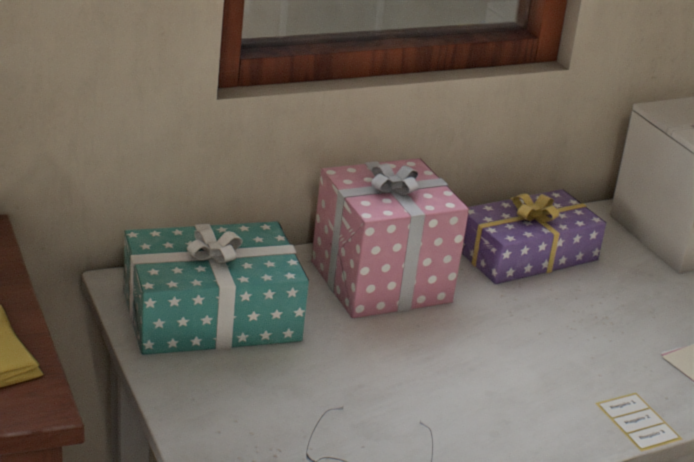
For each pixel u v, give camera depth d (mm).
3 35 1572
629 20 2016
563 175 2077
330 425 1464
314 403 1502
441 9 3007
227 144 1775
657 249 1942
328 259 1760
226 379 1528
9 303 1456
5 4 1559
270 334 1605
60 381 1328
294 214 1869
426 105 1900
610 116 2075
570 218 1891
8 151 1632
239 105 1760
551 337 1695
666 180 1917
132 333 1596
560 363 1636
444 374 1589
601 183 2124
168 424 1428
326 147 1850
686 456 1572
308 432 1446
